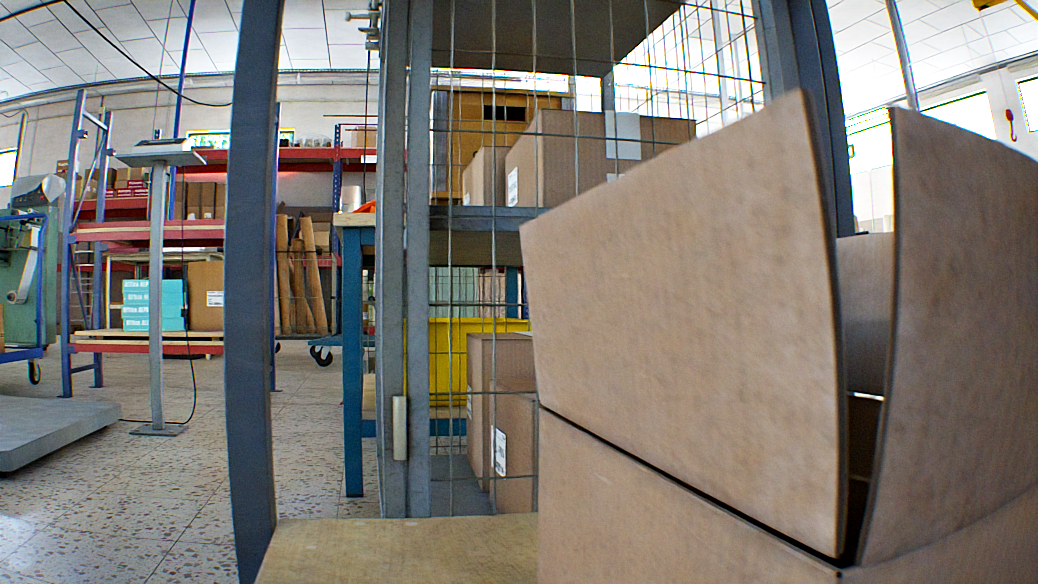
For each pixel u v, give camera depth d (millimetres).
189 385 3627
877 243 418
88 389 3214
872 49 8306
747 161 167
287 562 545
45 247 5663
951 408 139
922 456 138
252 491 630
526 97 1640
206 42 8702
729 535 193
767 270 165
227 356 628
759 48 879
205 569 1032
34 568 864
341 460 1936
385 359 772
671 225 216
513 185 1098
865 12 7099
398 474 773
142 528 1197
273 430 2375
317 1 7748
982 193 137
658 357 239
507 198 1164
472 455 1328
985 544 150
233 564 1072
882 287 410
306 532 629
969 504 145
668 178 214
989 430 144
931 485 140
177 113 6749
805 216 145
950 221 135
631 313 260
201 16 7779
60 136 10221
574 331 336
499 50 1373
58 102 10197
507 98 1632
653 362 244
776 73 864
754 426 177
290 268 5826
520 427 916
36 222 5641
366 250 2218
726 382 192
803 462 154
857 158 12033
